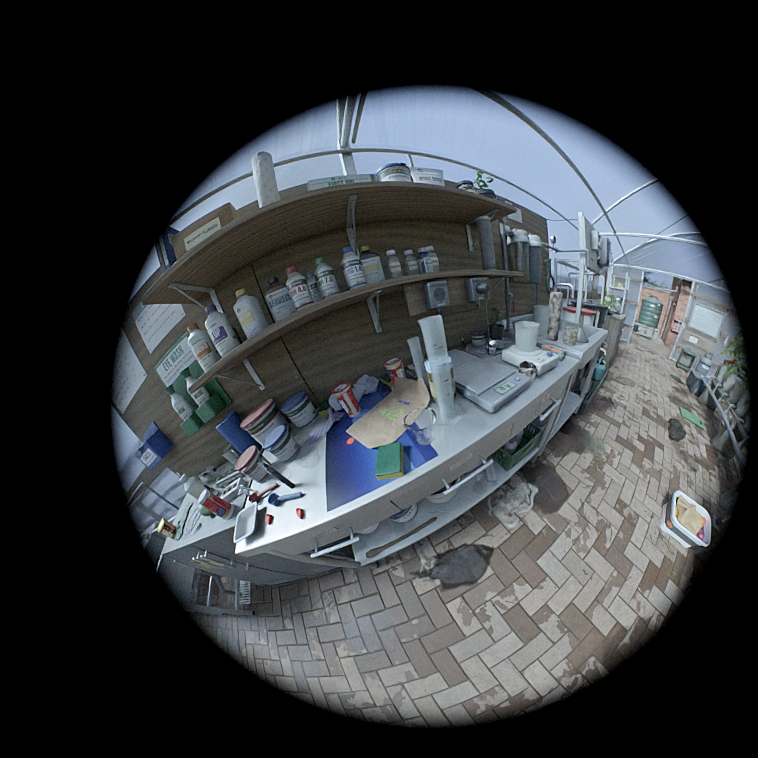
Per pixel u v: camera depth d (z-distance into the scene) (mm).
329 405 576
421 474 310
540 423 1025
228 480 324
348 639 316
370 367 692
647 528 361
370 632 370
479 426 378
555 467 977
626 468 718
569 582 405
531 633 270
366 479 316
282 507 269
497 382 444
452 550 738
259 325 284
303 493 301
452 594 537
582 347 561
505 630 323
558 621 268
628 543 381
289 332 449
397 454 329
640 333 2739
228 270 190
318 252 358
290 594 470
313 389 601
